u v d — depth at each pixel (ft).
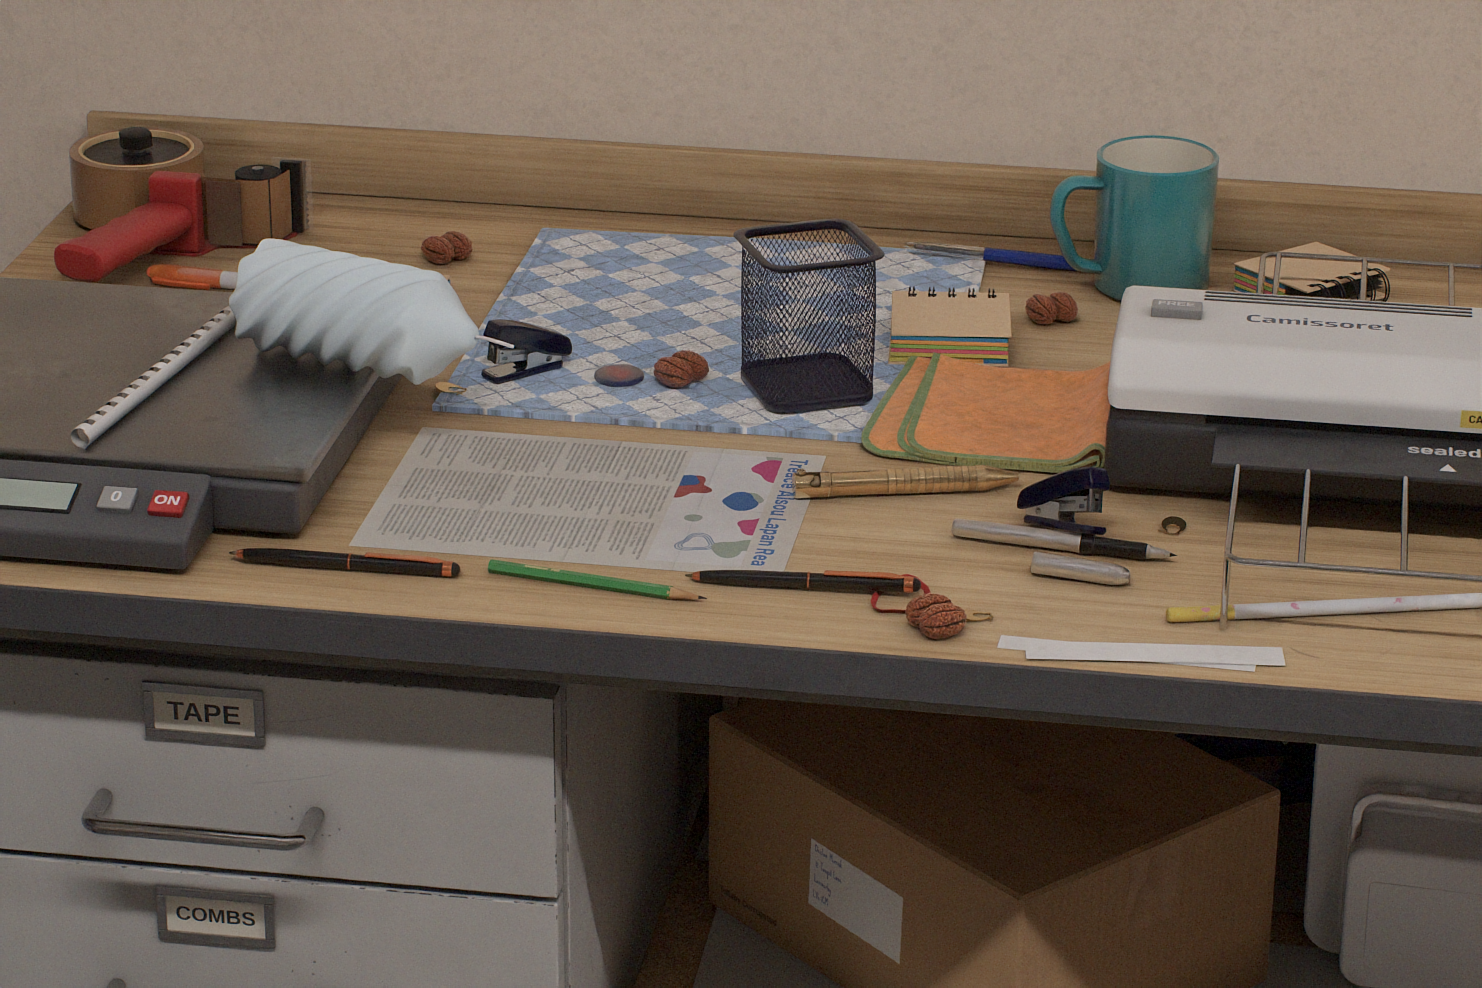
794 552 7.202
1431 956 7.837
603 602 6.996
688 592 6.996
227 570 7.109
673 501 7.410
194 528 7.097
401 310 7.438
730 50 8.825
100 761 7.334
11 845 7.446
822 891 7.902
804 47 8.793
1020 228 8.776
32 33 9.089
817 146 8.886
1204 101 8.692
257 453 7.240
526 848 7.260
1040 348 8.161
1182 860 7.656
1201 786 7.799
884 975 7.804
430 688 7.153
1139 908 7.617
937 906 7.599
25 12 9.070
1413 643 6.867
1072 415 7.742
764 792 7.976
